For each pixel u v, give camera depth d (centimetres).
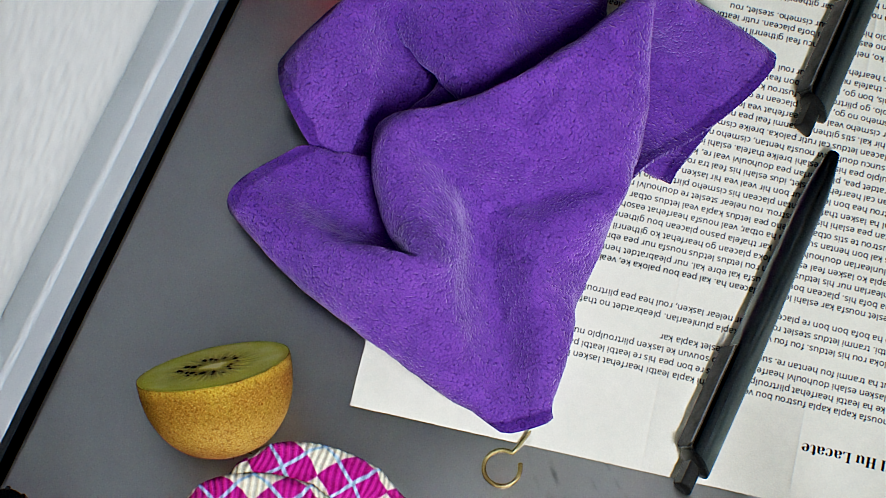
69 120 26.3
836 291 77.8
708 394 75.6
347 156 78.5
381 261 74.7
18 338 26.7
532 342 75.6
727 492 75.7
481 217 77.4
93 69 26.5
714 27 78.6
